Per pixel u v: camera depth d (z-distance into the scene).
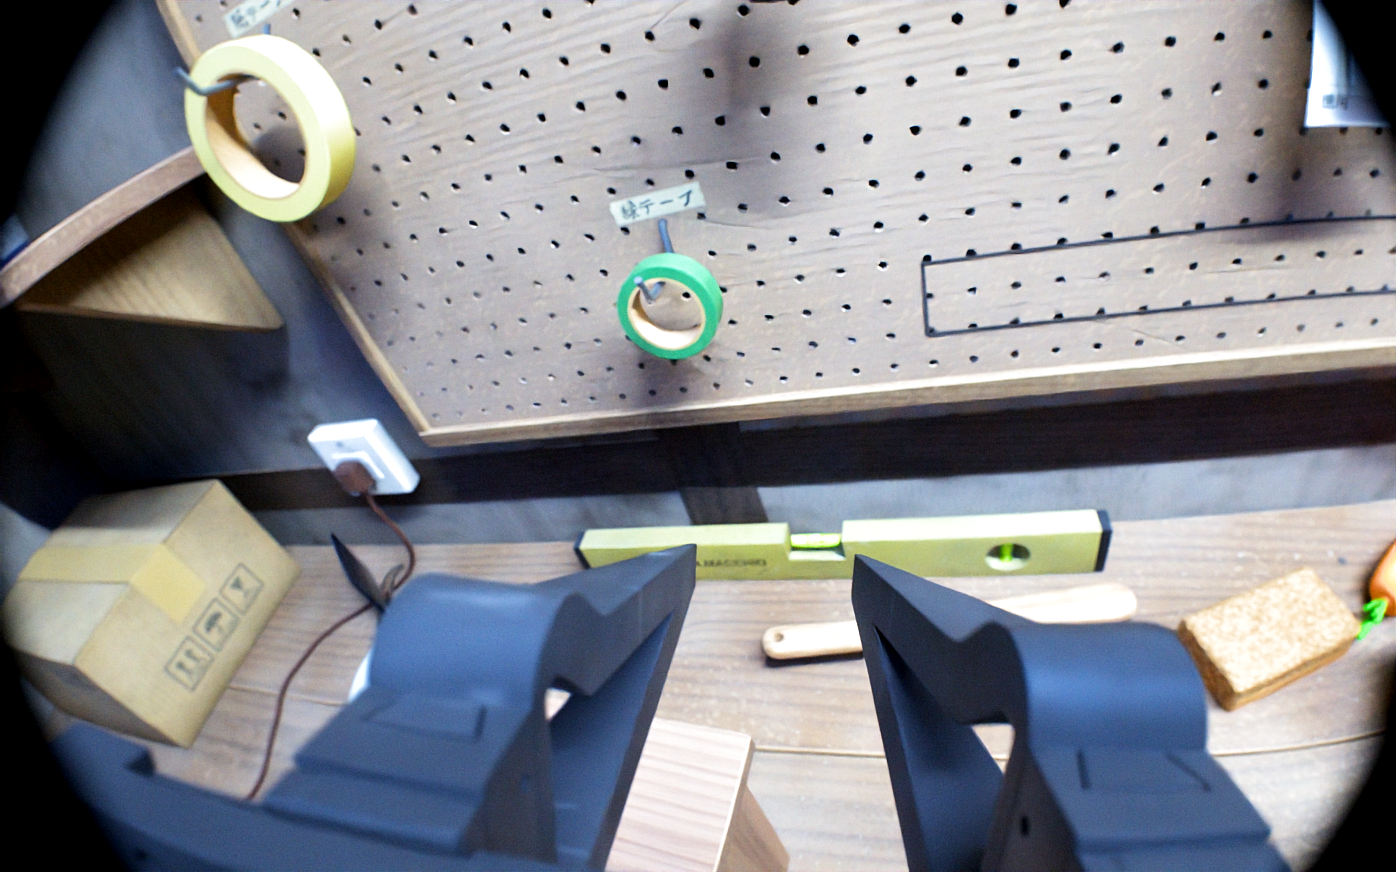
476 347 0.480
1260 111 0.281
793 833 0.408
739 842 0.308
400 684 0.066
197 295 0.465
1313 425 0.425
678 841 0.255
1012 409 0.470
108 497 0.716
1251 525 0.477
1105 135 0.307
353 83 0.358
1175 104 0.290
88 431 0.745
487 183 0.389
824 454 0.534
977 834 0.086
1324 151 0.283
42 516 0.722
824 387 0.446
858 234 0.369
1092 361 0.394
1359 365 0.347
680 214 0.381
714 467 0.568
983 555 0.498
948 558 0.508
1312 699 0.367
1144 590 0.466
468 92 0.352
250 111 0.379
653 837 0.259
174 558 0.602
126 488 0.818
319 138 0.329
